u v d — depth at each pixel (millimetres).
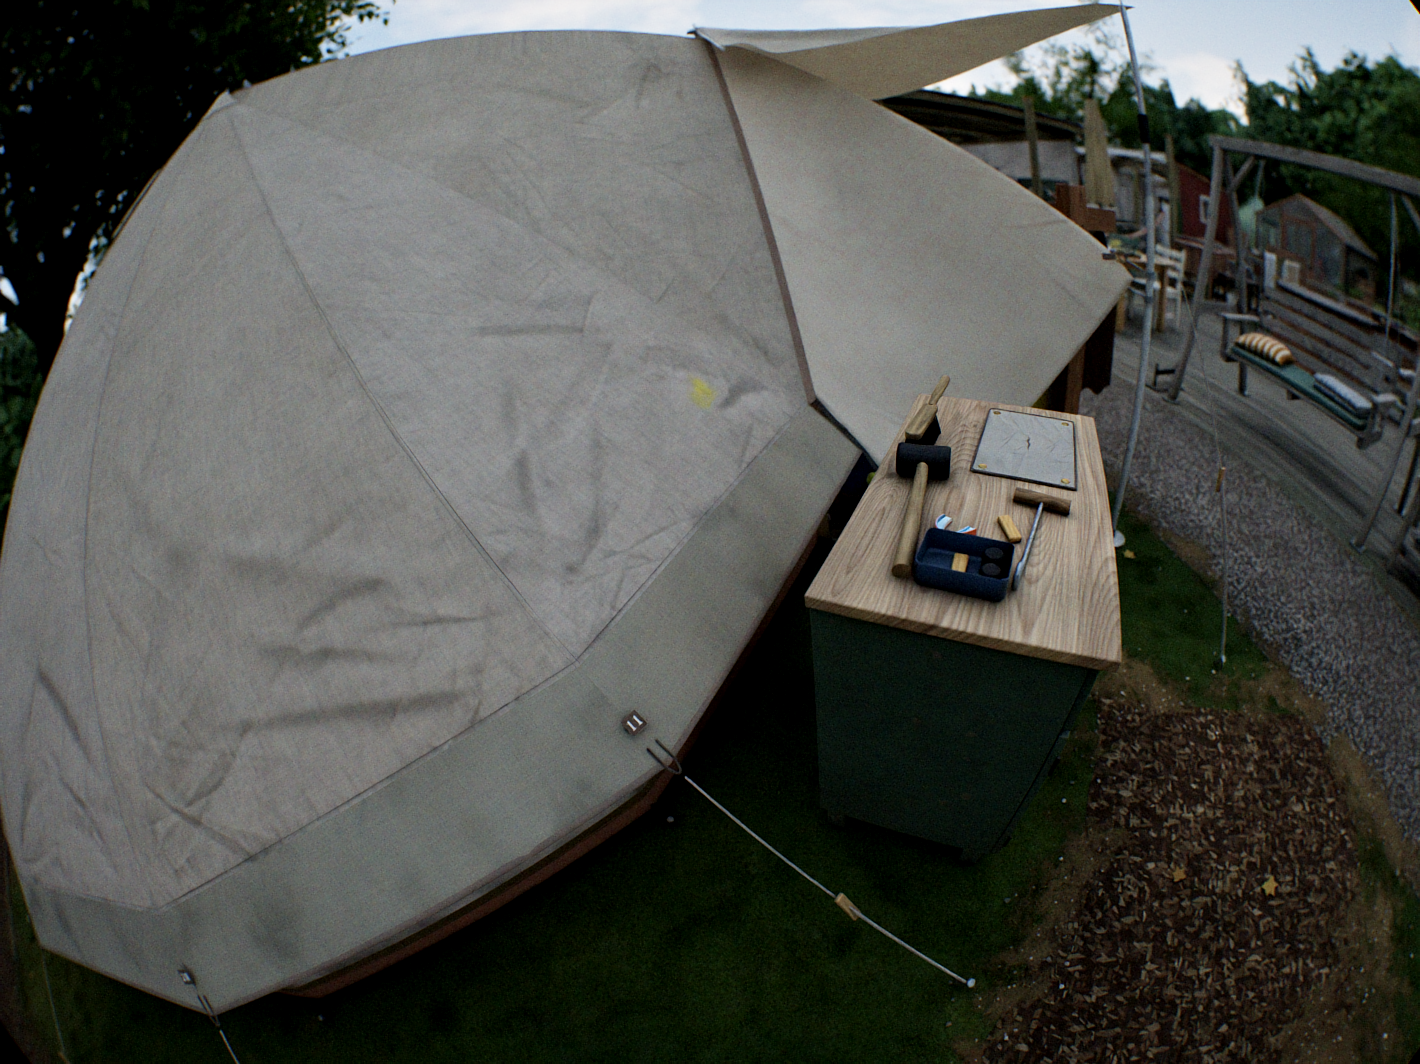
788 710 1475
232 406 912
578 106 1722
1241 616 1273
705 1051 732
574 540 1090
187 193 1061
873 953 872
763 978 868
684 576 1167
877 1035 706
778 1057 703
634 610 1064
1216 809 828
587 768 881
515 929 1001
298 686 768
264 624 790
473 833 775
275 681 757
